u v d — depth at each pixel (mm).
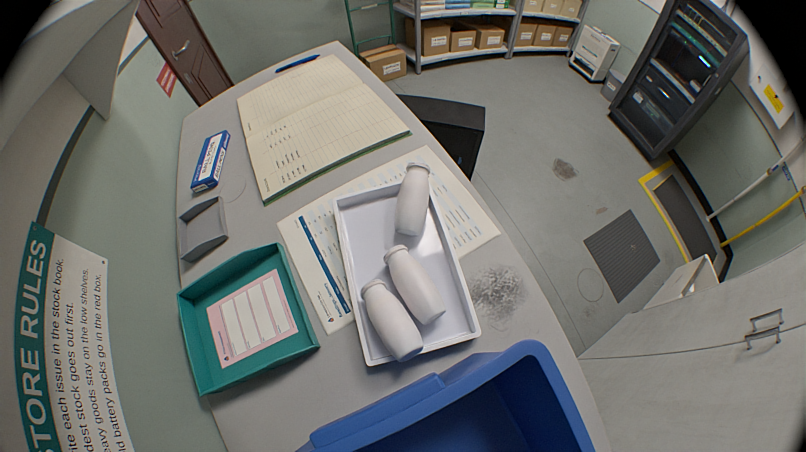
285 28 1248
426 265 368
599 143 1459
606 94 1585
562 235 1274
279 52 1415
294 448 313
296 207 417
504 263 367
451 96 1622
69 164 158
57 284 134
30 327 80
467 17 1622
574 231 1276
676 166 1394
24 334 69
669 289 888
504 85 1655
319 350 351
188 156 497
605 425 457
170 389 281
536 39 1624
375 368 340
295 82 517
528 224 1303
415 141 440
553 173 1390
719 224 1111
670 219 1255
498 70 1725
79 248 181
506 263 367
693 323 474
